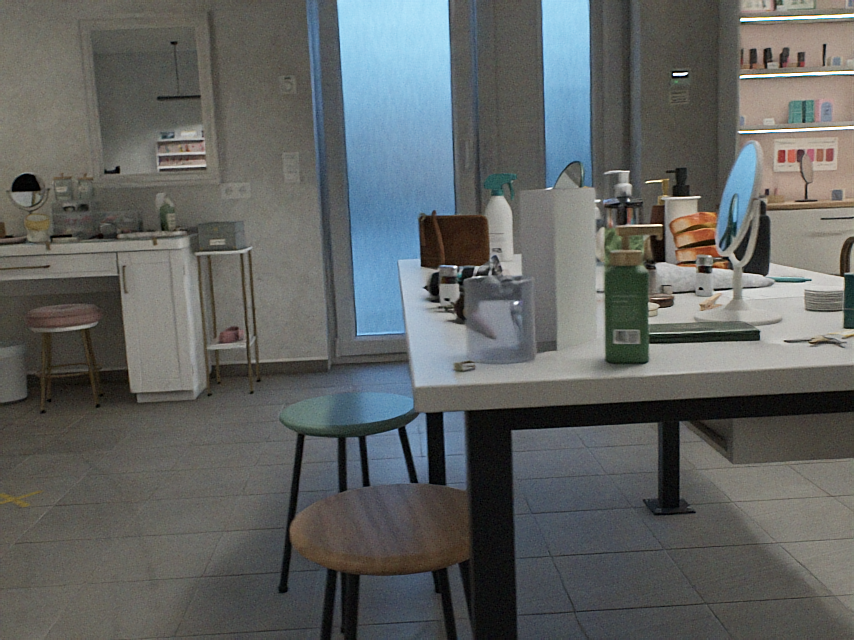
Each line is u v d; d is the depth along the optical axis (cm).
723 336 109.8
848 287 114.0
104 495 288.6
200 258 439.5
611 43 466.5
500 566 101.4
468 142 459.5
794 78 453.9
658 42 450.1
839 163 461.6
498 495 100.1
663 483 253.8
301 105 446.9
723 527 241.0
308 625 196.8
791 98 455.4
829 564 215.9
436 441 248.9
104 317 458.6
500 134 473.2
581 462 301.1
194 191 451.0
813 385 94.5
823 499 258.1
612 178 477.2
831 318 123.0
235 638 192.4
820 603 196.8
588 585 210.2
